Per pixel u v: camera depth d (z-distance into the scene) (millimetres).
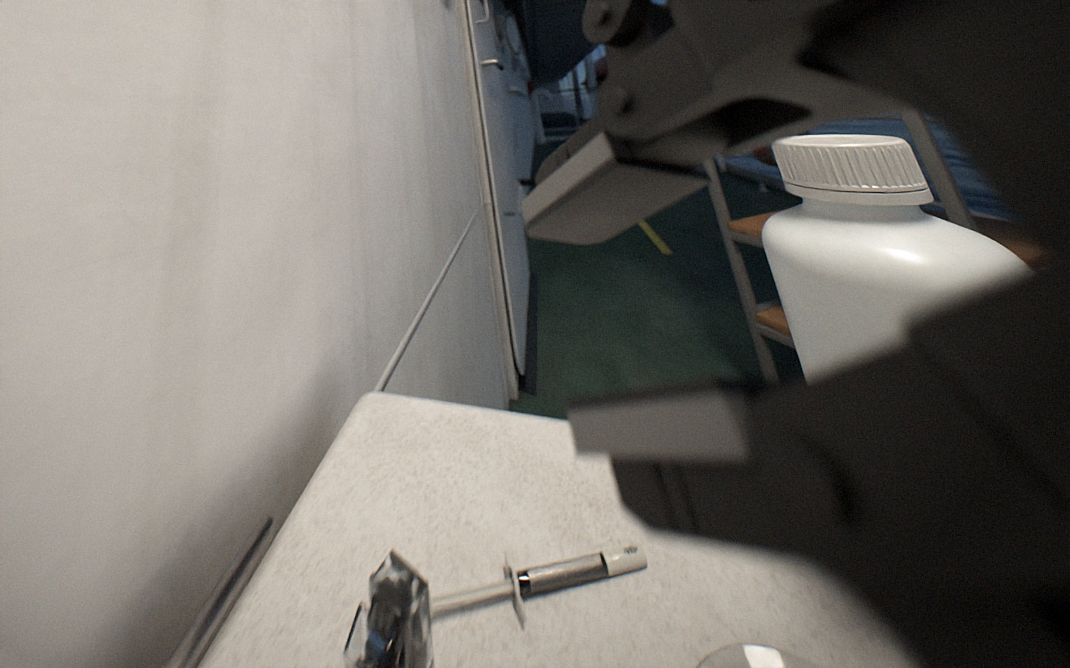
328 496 253
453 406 321
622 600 188
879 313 168
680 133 65
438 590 199
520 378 1190
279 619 193
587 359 1263
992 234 844
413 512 238
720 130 67
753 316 1004
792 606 181
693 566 199
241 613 197
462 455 275
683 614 181
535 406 1087
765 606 182
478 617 187
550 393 1130
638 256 2023
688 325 1397
